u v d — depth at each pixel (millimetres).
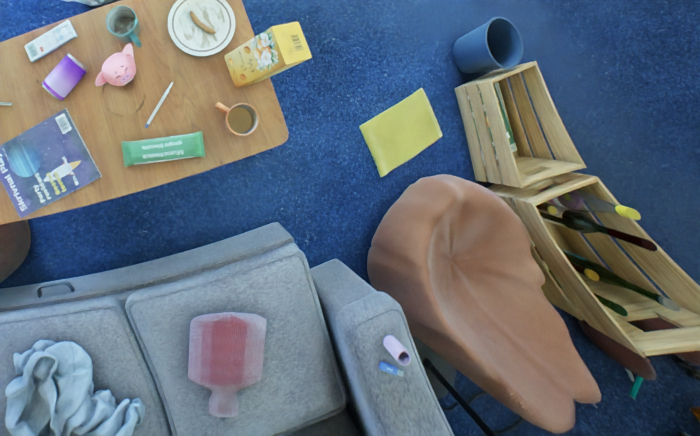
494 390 836
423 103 1437
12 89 1051
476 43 1295
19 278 1318
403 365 685
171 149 961
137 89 1047
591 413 1190
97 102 1041
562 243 1289
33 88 1051
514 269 1027
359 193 1377
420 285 942
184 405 836
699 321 1067
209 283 939
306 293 912
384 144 1409
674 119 1405
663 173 1357
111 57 999
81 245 1353
